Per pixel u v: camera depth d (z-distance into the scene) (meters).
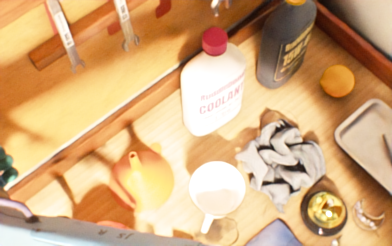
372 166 0.986
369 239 0.923
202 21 0.957
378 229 0.931
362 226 0.934
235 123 1.036
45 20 0.682
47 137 0.873
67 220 0.427
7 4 0.384
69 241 0.396
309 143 0.988
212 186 0.956
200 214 0.950
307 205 0.935
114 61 0.856
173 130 1.030
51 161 0.945
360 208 0.945
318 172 0.965
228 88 0.921
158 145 1.011
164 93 1.040
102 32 0.782
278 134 0.979
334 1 1.137
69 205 0.960
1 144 0.798
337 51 1.114
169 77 1.026
